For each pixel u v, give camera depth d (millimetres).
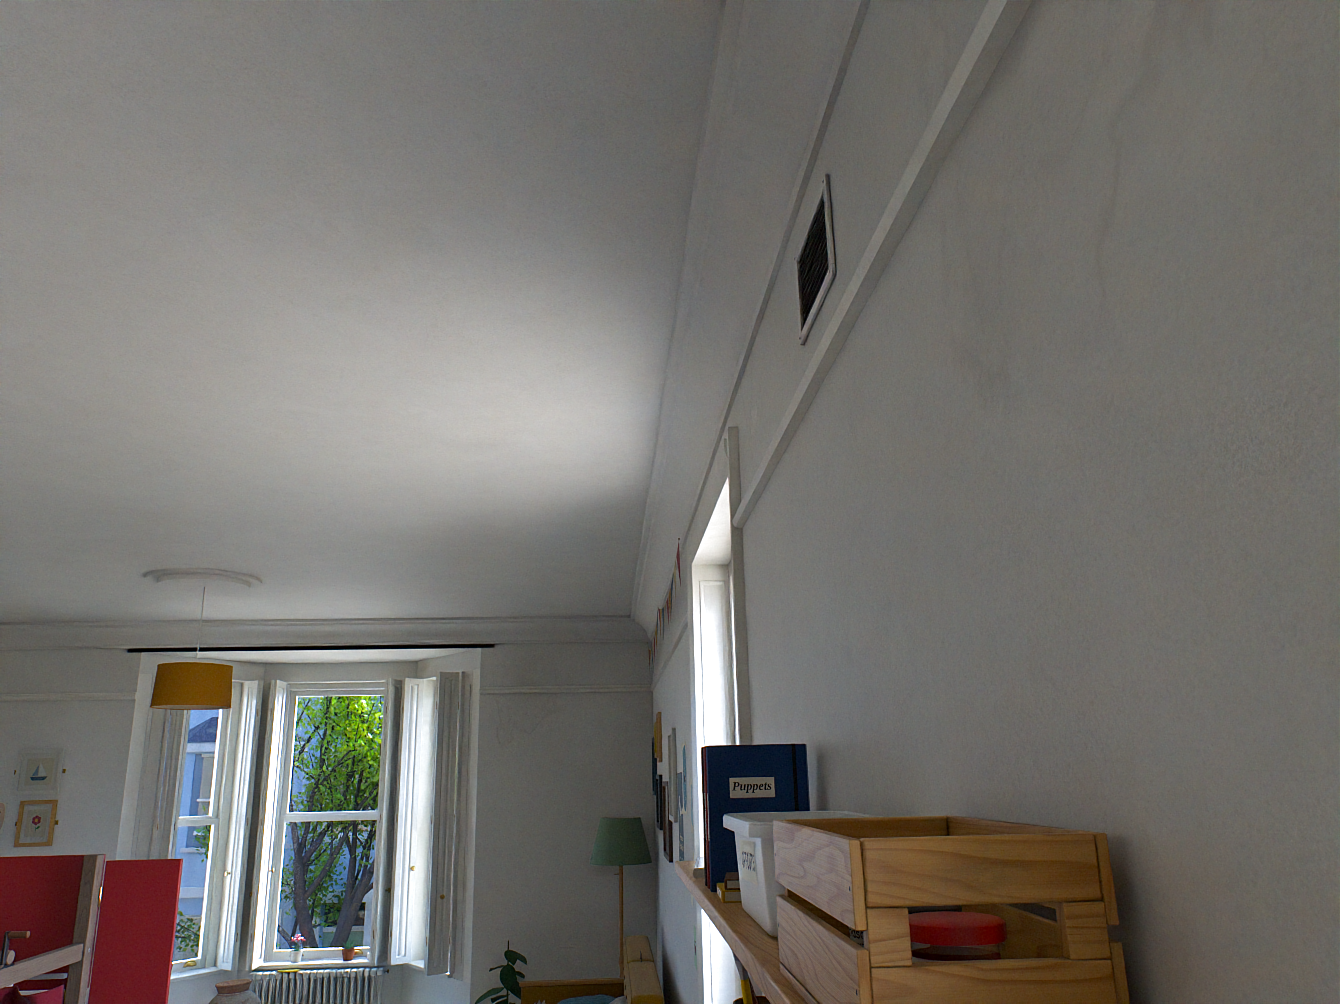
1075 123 711
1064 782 731
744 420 2401
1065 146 726
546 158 1840
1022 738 805
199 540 4664
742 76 1571
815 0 1350
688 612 3744
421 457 3532
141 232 2058
